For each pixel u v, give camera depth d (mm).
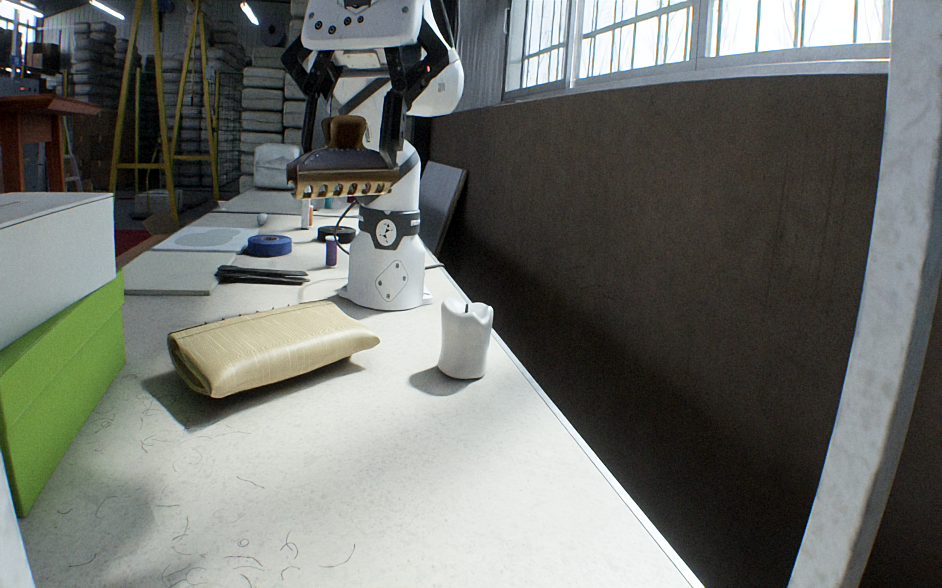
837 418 164
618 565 354
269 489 381
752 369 916
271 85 4214
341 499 388
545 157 1931
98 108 1167
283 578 300
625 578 341
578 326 1656
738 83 945
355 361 645
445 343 639
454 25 4103
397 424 513
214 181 7896
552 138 1868
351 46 353
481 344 635
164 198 5843
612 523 401
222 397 500
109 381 466
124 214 6054
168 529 310
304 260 1120
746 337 935
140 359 540
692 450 1086
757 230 908
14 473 257
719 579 965
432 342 746
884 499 153
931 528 521
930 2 118
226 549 310
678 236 1157
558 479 456
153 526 308
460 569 337
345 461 438
